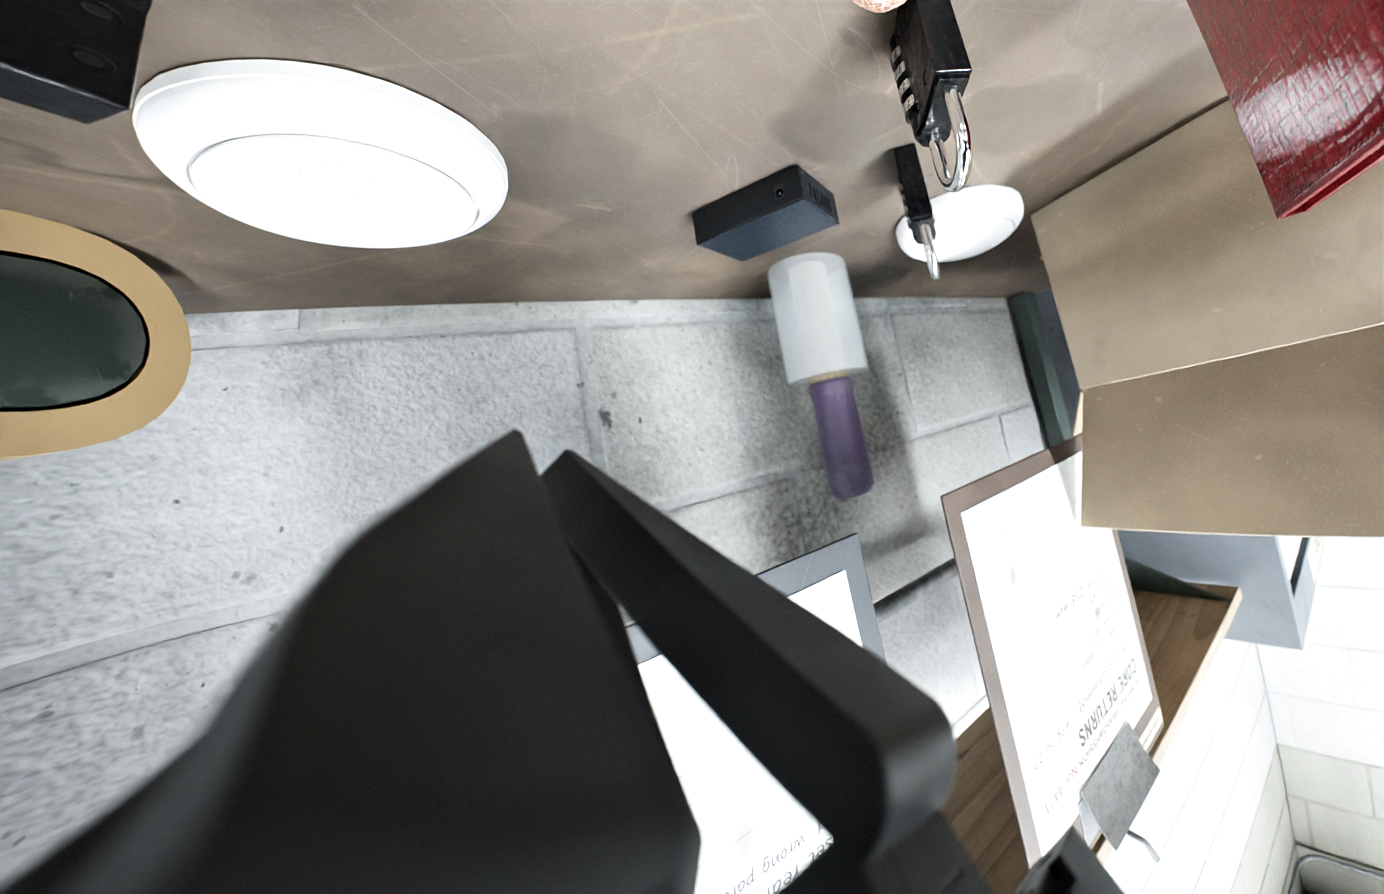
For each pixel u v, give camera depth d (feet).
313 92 0.441
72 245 0.509
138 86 0.384
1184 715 1.576
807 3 0.590
